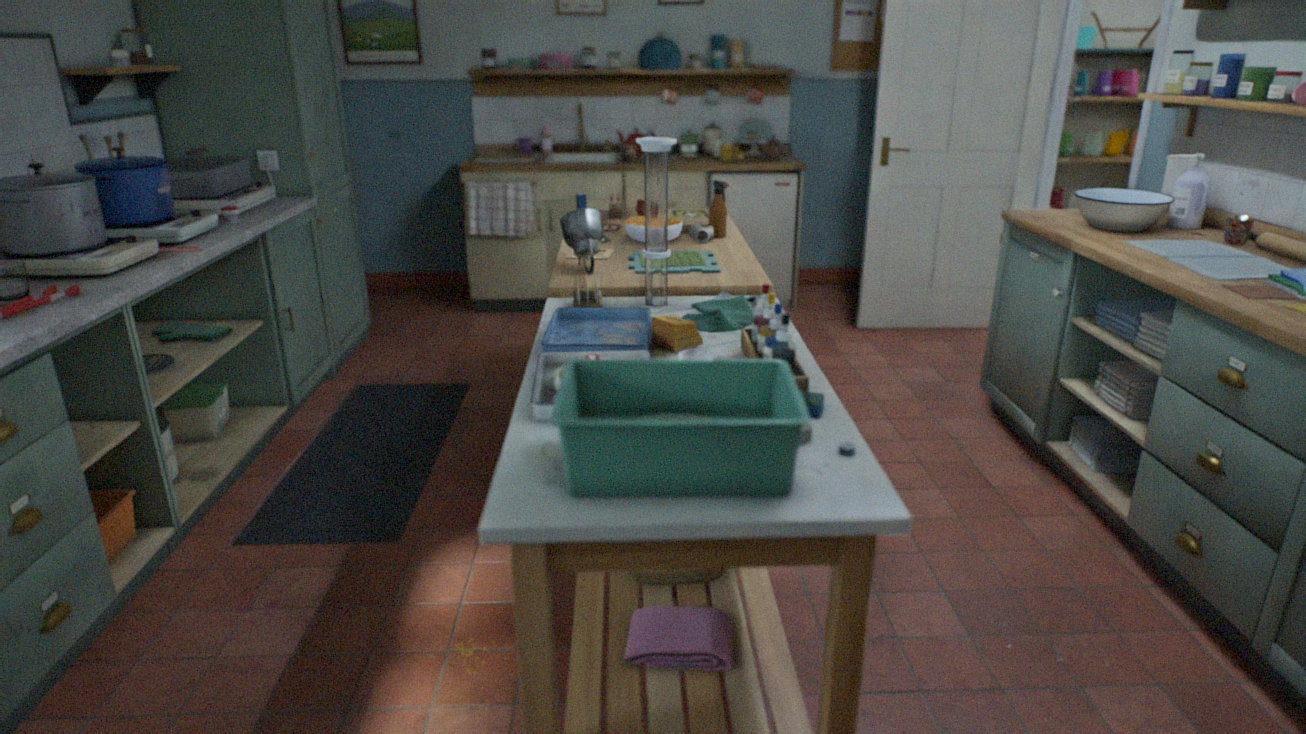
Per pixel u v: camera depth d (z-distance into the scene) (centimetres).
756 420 135.0
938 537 279.5
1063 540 277.8
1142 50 498.6
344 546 274.5
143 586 254.2
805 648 227.9
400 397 389.3
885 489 144.2
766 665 182.9
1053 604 245.9
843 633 148.3
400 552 271.2
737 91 525.2
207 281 332.3
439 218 547.5
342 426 360.0
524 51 513.5
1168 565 254.7
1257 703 209.1
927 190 457.7
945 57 433.4
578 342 214.5
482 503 300.4
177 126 365.7
